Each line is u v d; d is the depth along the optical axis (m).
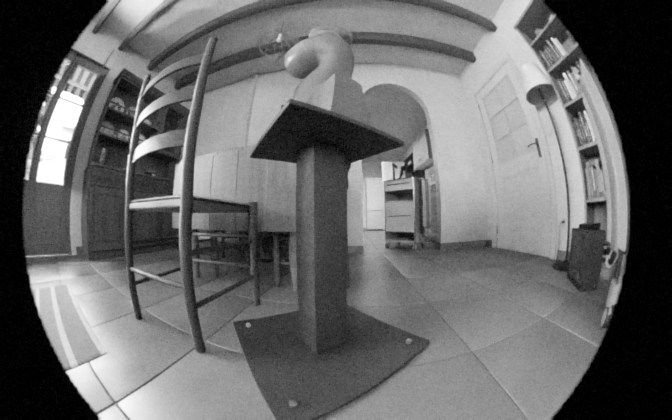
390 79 2.107
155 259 1.281
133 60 0.916
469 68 1.614
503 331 0.348
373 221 6.249
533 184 1.043
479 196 1.930
